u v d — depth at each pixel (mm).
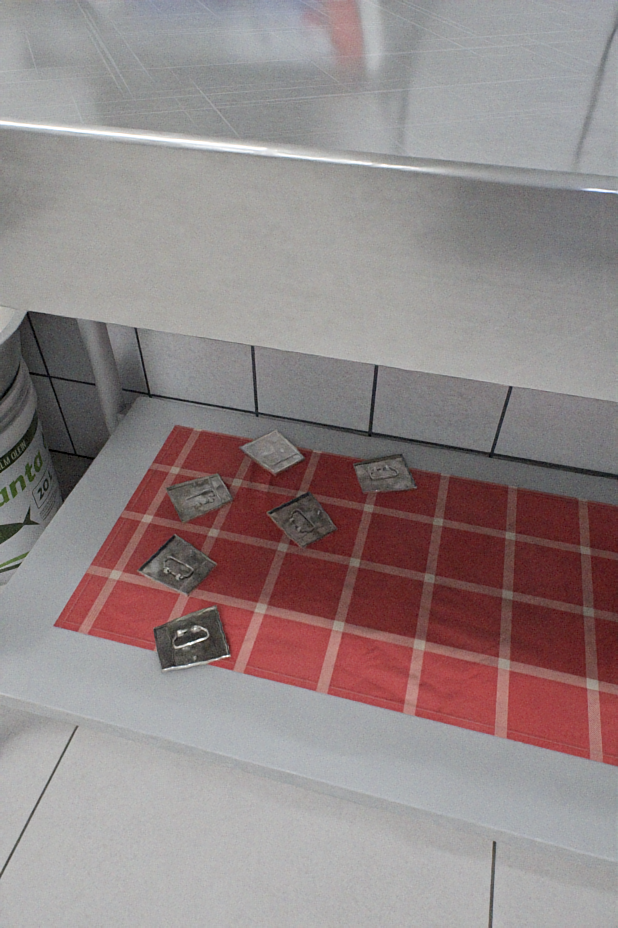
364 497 967
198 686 758
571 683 761
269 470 992
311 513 940
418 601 839
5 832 852
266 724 726
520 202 152
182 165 166
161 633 800
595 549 900
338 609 830
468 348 182
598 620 821
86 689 754
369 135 163
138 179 172
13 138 173
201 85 192
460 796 674
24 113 174
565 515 944
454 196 155
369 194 159
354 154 155
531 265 161
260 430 1072
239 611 828
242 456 1027
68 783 895
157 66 207
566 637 804
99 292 201
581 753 704
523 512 947
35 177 179
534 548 901
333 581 861
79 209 183
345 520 935
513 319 173
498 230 157
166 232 181
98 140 167
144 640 798
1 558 1077
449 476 998
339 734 719
